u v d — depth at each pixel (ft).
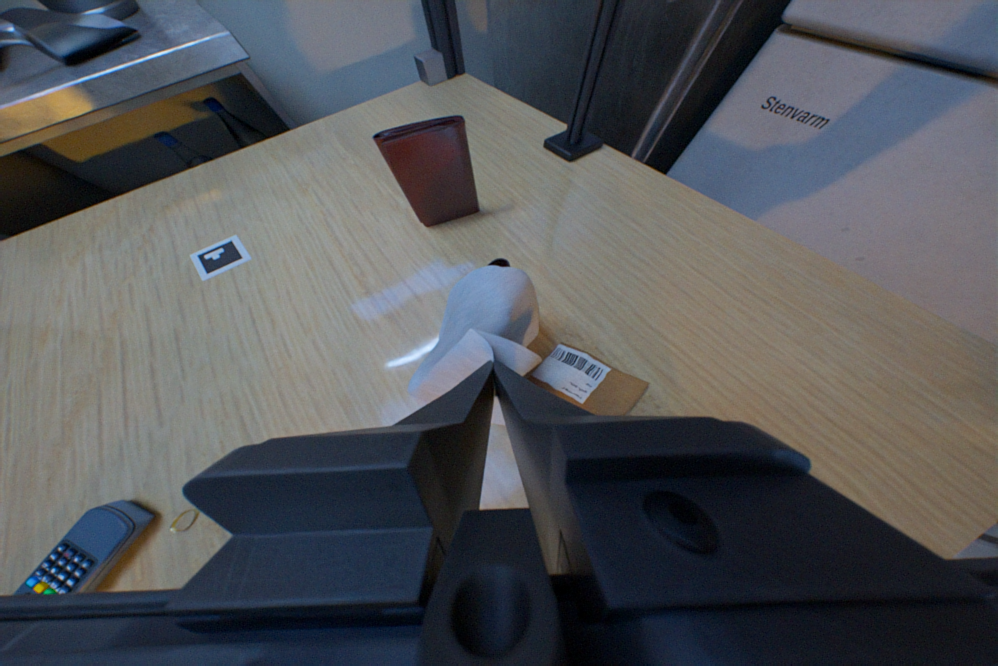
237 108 2.161
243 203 1.113
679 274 0.790
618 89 1.559
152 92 1.182
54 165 1.953
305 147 1.239
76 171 2.037
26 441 0.764
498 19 1.827
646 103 1.499
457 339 0.392
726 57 1.370
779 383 0.645
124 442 0.736
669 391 0.660
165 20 1.202
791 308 0.717
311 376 0.765
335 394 0.736
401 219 0.990
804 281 0.745
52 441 0.757
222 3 1.706
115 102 1.102
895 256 1.322
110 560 0.578
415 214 0.926
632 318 0.747
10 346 0.913
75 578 0.555
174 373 0.811
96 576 0.566
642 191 0.937
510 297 0.416
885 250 1.334
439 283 0.856
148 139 2.073
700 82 1.445
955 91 0.929
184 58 1.089
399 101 1.328
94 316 0.934
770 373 0.656
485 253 0.889
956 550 0.500
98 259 1.054
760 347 0.683
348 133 1.254
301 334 0.826
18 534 0.664
